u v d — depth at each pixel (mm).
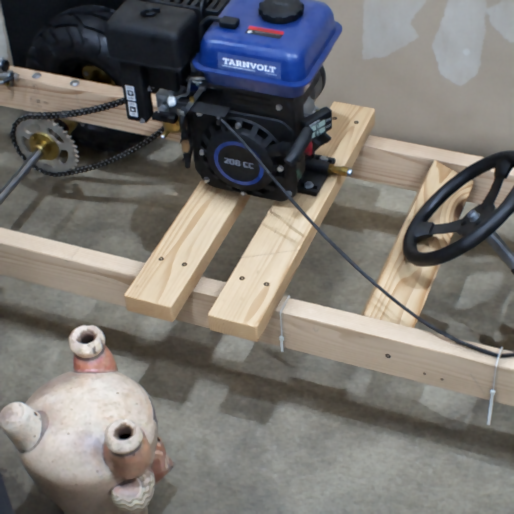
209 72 1932
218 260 2508
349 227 2566
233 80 1941
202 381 2256
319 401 2204
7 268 2185
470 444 2112
